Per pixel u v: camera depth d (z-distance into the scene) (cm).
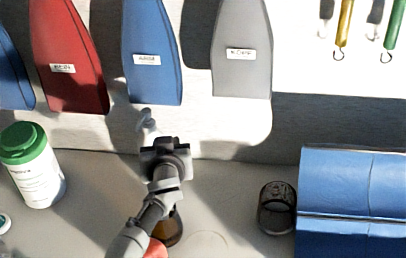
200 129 114.1
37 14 86.8
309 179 102.3
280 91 102.0
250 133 112.7
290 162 118.3
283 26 90.1
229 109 108.0
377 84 96.8
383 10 84.4
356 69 94.9
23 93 106.5
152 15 83.5
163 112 111.6
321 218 98.2
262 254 102.2
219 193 113.7
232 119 110.2
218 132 114.0
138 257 67.3
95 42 99.2
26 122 107.1
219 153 119.5
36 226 110.1
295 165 118.8
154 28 85.2
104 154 124.1
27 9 95.2
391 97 98.7
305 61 95.3
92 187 117.0
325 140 110.9
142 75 92.3
